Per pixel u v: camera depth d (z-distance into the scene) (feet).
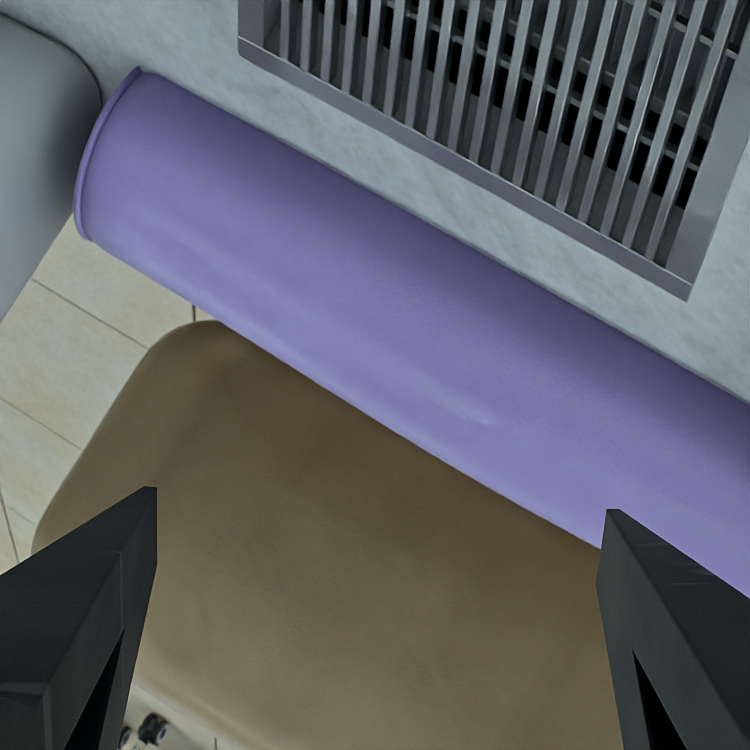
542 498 2.419
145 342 9.605
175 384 4.146
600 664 3.962
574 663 3.968
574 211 2.249
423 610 3.968
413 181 2.362
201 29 2.358
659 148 2.043
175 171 2.444
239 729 3.928
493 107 2.310
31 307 10.081
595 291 2.326
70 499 4.065
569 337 2.349
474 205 2.329
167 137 2.451
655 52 1.926
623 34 2.261
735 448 2.297
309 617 3.961
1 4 2.579
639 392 2.323
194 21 2.353
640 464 2.325
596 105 2.093
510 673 3.931
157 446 4.095
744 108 1.913
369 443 4.115
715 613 0.618
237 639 3.948
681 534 2.340
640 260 2.218
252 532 4.024
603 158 2.112
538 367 2.343
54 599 0.598
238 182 2.428
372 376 2.425
